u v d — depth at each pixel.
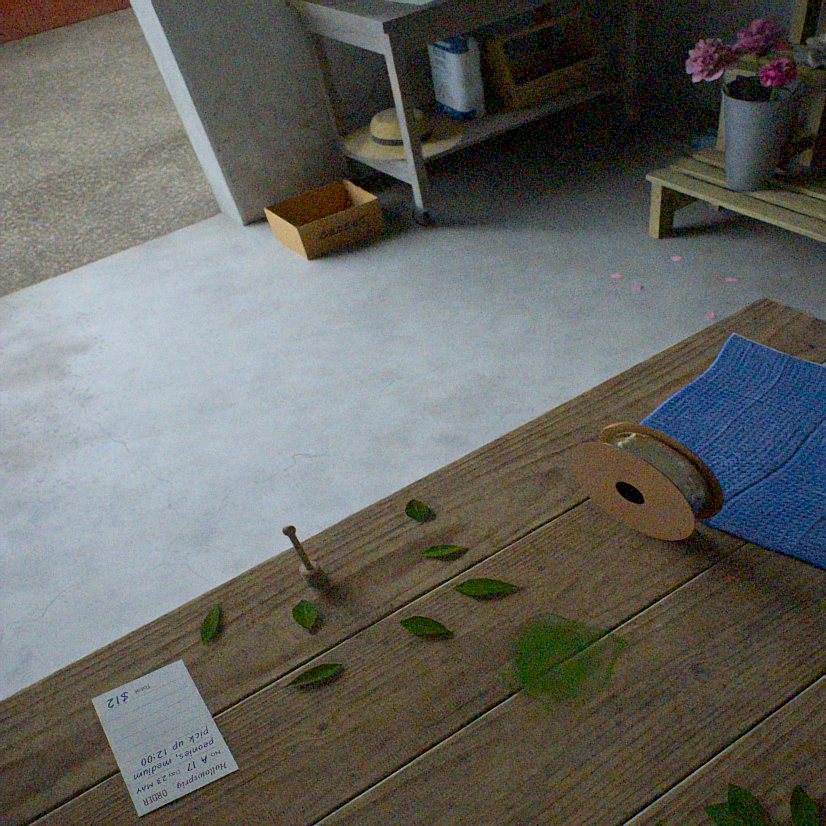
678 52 3.360
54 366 2.661
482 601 0.839
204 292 2.872
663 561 0.848
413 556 0.890
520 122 2.956
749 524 0.866
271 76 2.874
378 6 2.470
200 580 1.968
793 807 0.662
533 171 3.221
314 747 0.748
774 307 1.121
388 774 0.724
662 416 0.994
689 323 2.444
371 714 0.764
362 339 2.574
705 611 0.801
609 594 0.827
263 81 2.870
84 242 3.231
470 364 2.426
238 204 3.108
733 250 2.685
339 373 2.467
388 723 0.756
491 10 2.567
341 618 0.844
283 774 0.733
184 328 2.729
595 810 0.681
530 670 0.777
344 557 0.900
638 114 3.194
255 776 0.735
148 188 3.506
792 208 2.418
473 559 0.878
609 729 0.728
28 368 2.670
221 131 2.901
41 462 2.336
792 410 0.978
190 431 2.357
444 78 2.944
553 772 0.707
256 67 2.826
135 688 0.812
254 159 3.035
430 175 3.296
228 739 0.763
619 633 0.795
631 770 0.700
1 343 2.792
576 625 0.806
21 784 0.755
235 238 3.117
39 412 2.500
